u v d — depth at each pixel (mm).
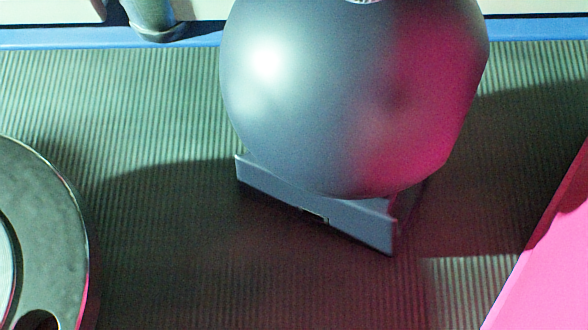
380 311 276
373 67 171
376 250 281
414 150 186
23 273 229
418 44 173
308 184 204
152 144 318
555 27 339
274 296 281
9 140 254
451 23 179
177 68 338
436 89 178
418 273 282
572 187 257
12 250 232
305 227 294
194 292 284
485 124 312
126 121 325
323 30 173
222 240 294
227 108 211
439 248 286
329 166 189
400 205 271
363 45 171
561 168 300
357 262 286
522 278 253
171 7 328
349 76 172
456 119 188
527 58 327
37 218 238
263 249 291
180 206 303
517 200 294
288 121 183
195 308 281
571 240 208
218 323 278
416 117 179
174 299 283
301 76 176
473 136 310
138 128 323
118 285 288
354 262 286
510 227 289
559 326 167
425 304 276
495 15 345
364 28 171
